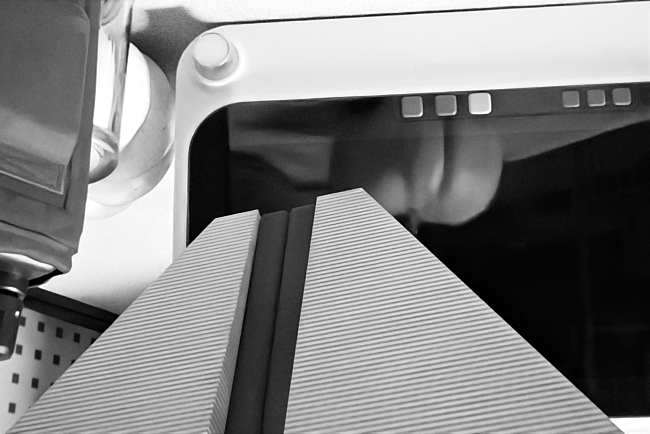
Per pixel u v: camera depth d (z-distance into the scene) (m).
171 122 0.482
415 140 0.445
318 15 0.469
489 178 0.438
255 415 0.054
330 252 0.062
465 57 0.458
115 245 0.730
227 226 0.068
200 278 0.064
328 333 0.056
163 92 0.477
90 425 0.055
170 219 0.687
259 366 0.057
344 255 0.061
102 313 1.012
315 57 0.464
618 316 0.418
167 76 0.518
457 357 0.051
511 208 0.434
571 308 0.421
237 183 0.447
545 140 0.440
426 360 0.052
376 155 0.445
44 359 0.861
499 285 0.426
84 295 0.831
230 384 0.056
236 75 0.462
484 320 0.053
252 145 0.451
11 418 0.821
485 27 0.460
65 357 0.881
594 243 0.427
